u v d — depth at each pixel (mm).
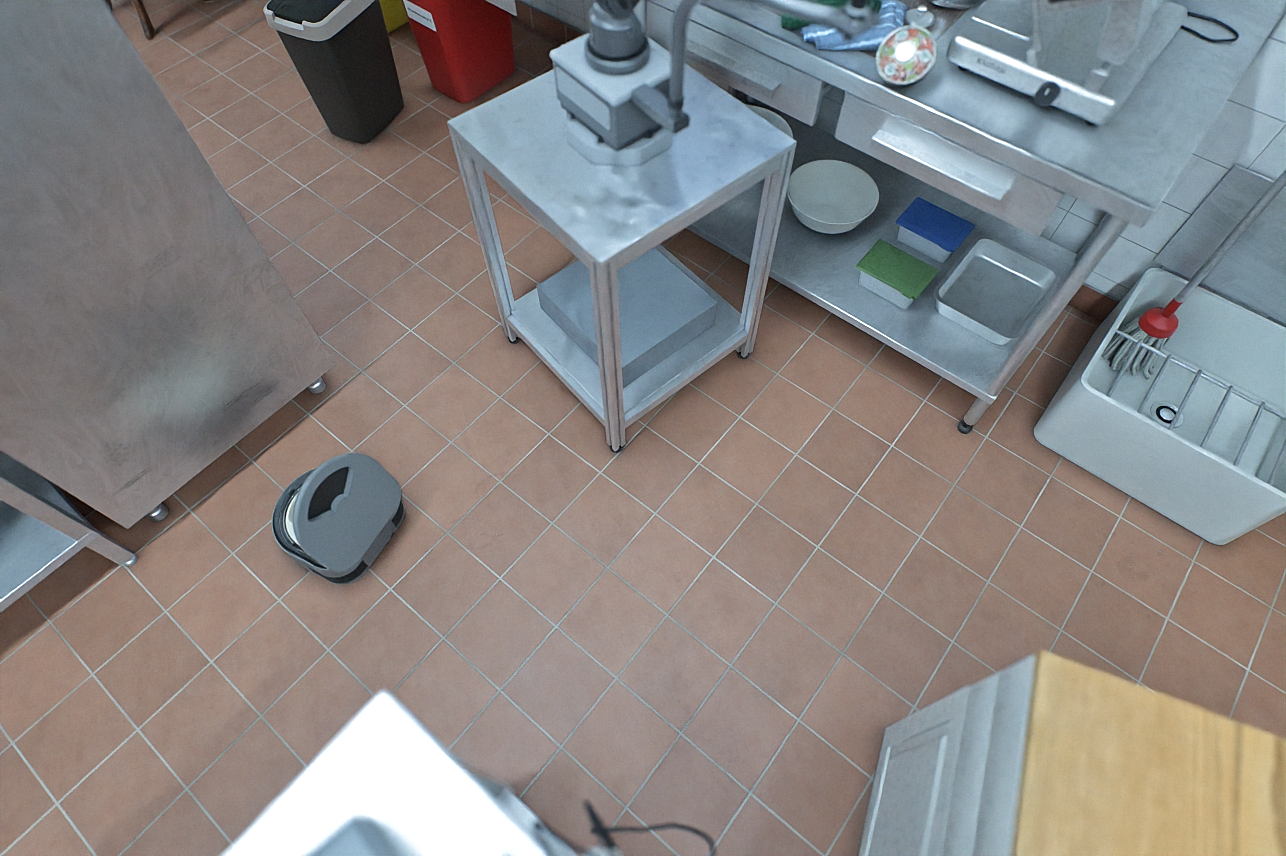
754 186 2374
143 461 1743
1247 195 1843
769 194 1717
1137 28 1312
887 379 2234
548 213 1478
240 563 1925
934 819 1226
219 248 1593
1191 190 1927
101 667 1789
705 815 1633
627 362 1954
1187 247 2022
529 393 2201
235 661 1798
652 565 1929
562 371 2073
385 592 1888
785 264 2203
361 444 2109
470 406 2176
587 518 1996
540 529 1979
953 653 1817
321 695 1759
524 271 2448
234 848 820
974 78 1536
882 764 1647
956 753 1232
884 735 1713
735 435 2131
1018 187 1482
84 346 1478
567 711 1743
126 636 1827
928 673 1792
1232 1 1602
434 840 825
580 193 1508
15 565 1712
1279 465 1783
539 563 1930
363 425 2141
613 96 1392
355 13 2429
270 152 2741
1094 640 1835
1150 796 954
